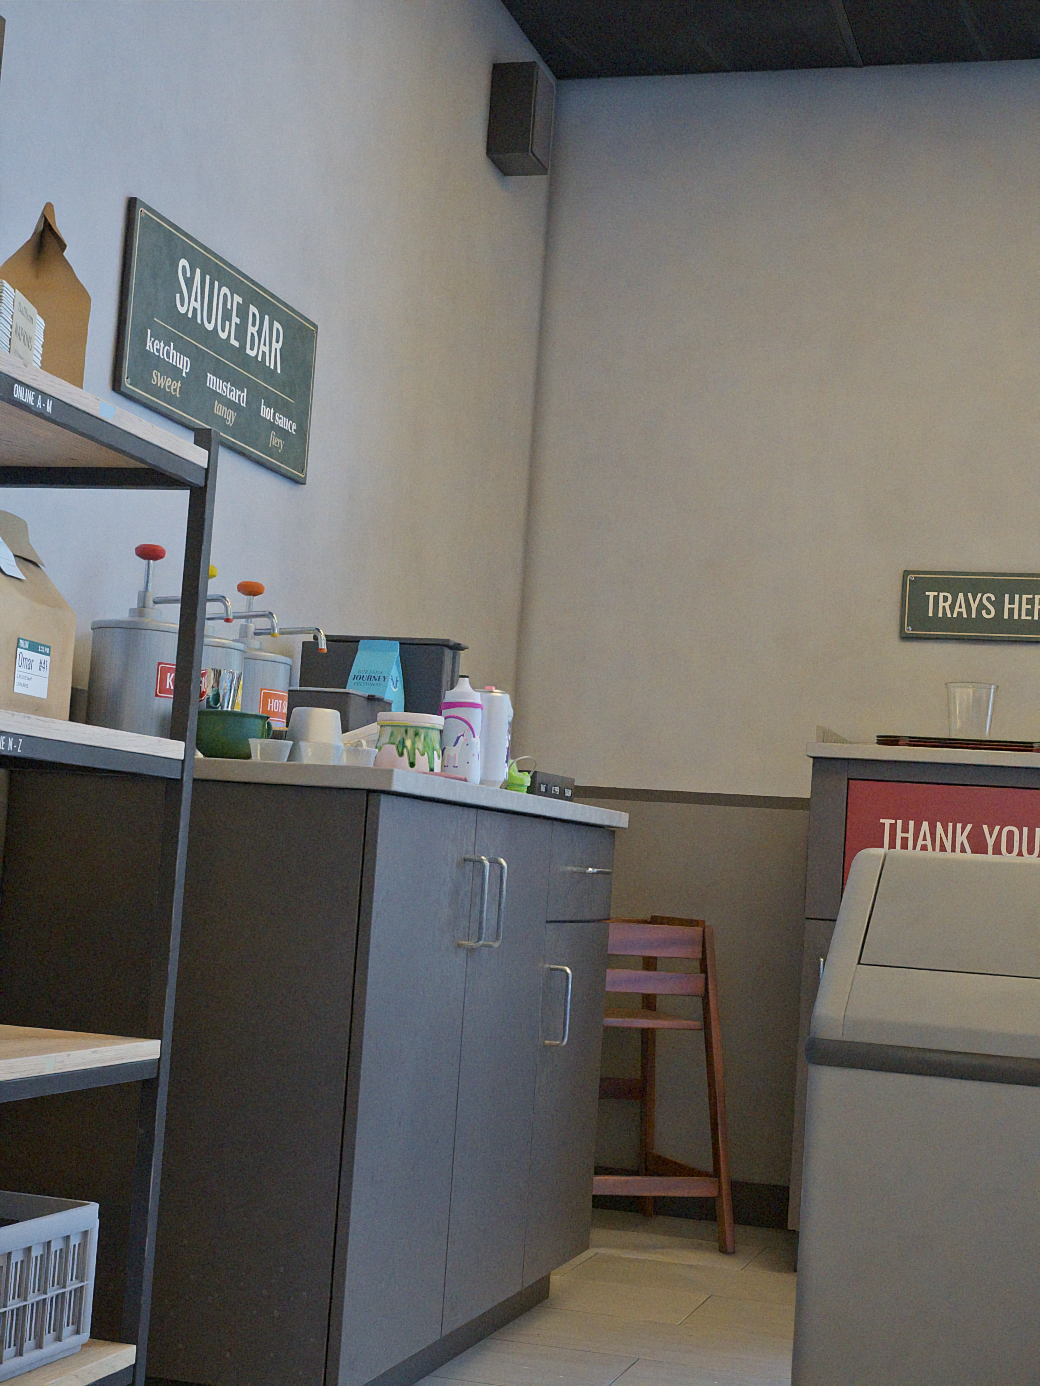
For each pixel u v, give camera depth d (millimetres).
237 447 3610
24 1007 2922
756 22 4968
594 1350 3567
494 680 5110
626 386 5280
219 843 2864
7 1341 2317
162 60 3320
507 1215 3451
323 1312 2756
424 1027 3015
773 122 5240
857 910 2507
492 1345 3553
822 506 5109
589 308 5328
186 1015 2852
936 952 2432
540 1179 3633
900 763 4400
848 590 5071
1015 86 5078
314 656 3839
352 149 4096
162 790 2895
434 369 4604
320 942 2808
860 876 2546
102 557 3198
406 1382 3215
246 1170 2806
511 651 5235
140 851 2896
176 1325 2812
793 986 5015
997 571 4976
